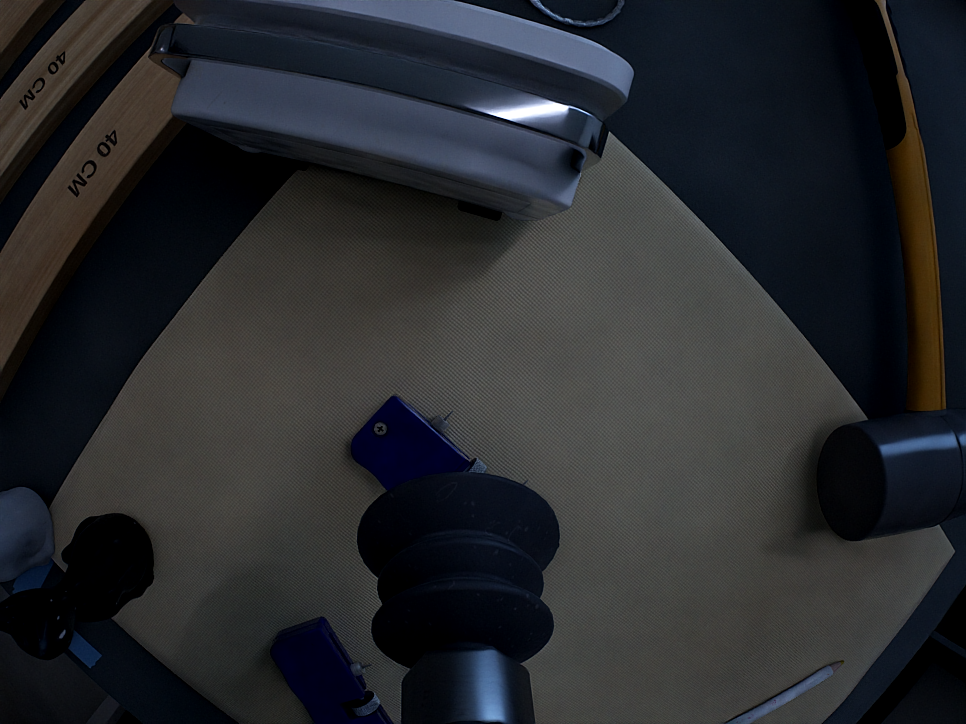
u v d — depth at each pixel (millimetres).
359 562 304
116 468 289
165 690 303
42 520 275
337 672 292
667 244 304
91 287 282
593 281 302
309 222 289
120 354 286
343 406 297
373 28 172
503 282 298
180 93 186
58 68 251
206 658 302
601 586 316
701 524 318
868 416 325
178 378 287
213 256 287
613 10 290
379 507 69
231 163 284
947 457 258
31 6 244
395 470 287
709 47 299
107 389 287
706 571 321
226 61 156
